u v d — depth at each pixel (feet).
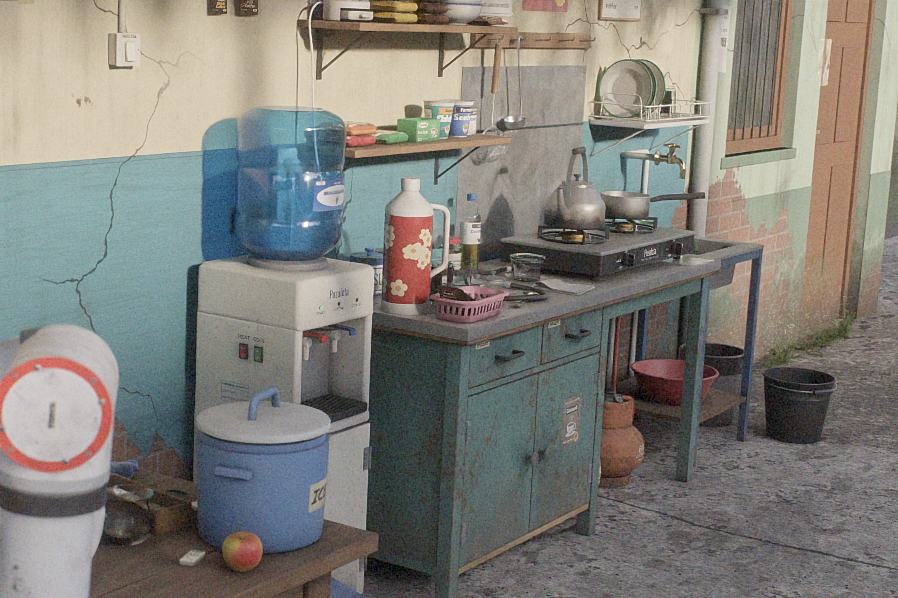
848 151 27.062
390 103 14.884
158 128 12.282
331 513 12.890
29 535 5.098
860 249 27.707
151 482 8.960
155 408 12.698
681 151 20.593
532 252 15.825
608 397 17.382
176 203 12.560
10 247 11.168
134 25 11.902
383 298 13.531
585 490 15.519
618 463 17.181
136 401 12.498
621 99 18.201
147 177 12.238
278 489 7.820
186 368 12.947
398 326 13.354
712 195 21.701
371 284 12.902
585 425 15.311
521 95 16.512
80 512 5.102
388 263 13.421
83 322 11.880
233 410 8.086
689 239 17.149
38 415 4.971
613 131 18.857
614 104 18.050
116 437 12.364
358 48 14.332
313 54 13.789
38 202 11.329
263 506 7.821
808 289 26.347
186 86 12.481
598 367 15.369
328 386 13.273
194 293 12.898
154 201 12.343
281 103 13.514
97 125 11.728
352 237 14.654
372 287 12.921
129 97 11.967
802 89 24.048
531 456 14.300
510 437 14.067
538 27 17.023
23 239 11.259
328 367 13.241
